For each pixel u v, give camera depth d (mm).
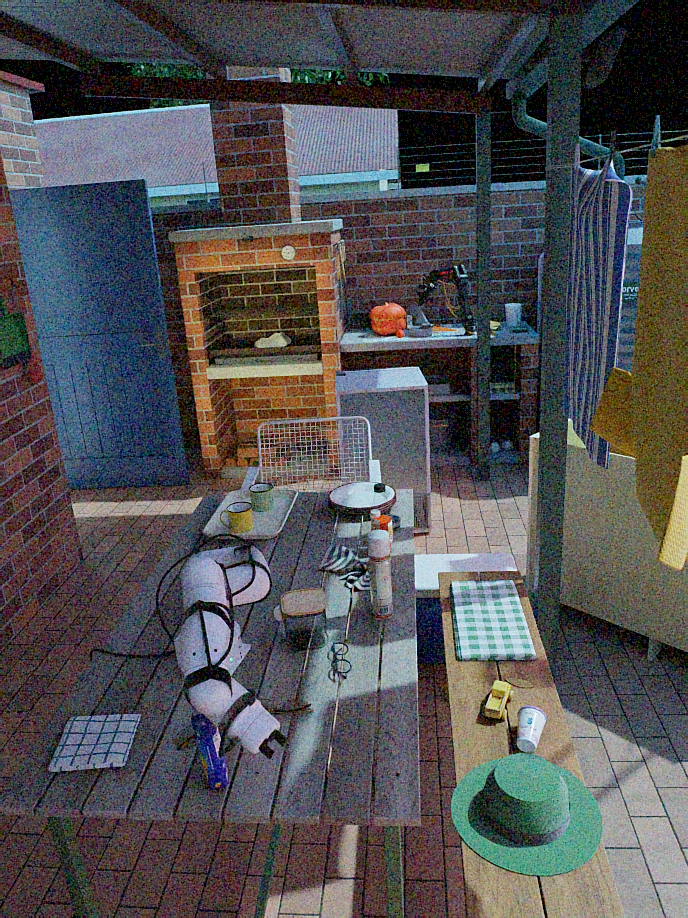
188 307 4519
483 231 4060
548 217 2027
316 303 4941
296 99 3918
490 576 2531
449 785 2197
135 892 1900
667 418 1236
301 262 4366
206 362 4656
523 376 4626
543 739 1747
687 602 2528
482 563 2811
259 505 2466
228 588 1367
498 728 1796
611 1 2008
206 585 1272
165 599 1952
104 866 1985
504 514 4078
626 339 4200
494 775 1517
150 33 2853
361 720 1439
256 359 4682
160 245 5087
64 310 4479
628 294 4091
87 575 3683
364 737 1392
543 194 4763
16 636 3163
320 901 1845
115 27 3138
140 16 2641
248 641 1734
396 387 3607
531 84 3431
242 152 4390
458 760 1700
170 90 3953
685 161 1019
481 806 1558
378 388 3608
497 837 1477
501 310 5049
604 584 2771
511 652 2072
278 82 3896
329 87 3884
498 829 1481
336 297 4528
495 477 4630
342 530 2303
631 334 4171
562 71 1879
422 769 2268
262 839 2046
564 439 2227
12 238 3250
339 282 4412
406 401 3633
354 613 1825
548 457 2252
